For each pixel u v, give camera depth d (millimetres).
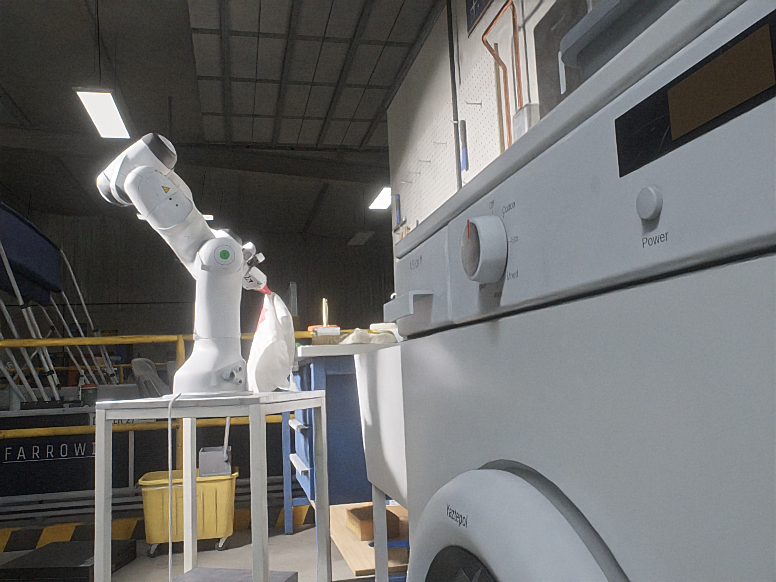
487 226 491
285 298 12420
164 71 7696
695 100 287
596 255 370
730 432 277
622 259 345
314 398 1697
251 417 1410
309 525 3618
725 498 280
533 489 440
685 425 305
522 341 476
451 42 2739
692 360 299
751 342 265
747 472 268
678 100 298
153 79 7931
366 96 7175
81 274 14745
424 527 561
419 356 745
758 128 254
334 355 2064
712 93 277
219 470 3195
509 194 485
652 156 318
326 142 8533
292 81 6730
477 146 2496
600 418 376
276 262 15724
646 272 328
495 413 528
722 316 280
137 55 7377
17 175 11985
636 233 333
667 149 307
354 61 6362
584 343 392
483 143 2436
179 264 15236
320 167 10124
